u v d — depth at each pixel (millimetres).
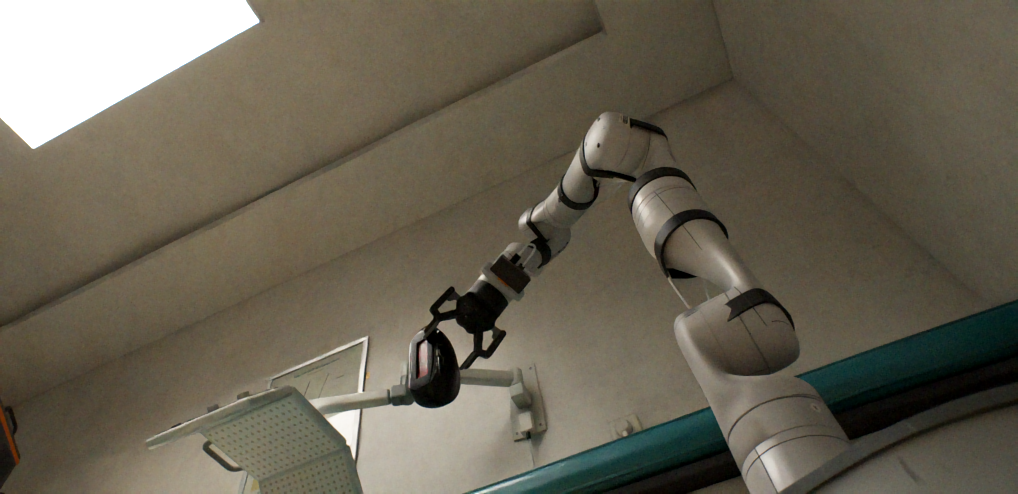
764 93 2342
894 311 1538
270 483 1767
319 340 2577
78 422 2982
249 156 2875
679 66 2604
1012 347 688
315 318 2718
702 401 1591
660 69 2607
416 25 2596
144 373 3050
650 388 1690
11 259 3101
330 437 1692
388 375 2217
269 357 2651
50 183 2887
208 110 2741
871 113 1587
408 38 2623
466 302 1174
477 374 1835
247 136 2820
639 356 1786
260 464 1736
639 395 1689
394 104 2781
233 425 1642
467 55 2679
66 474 2686
